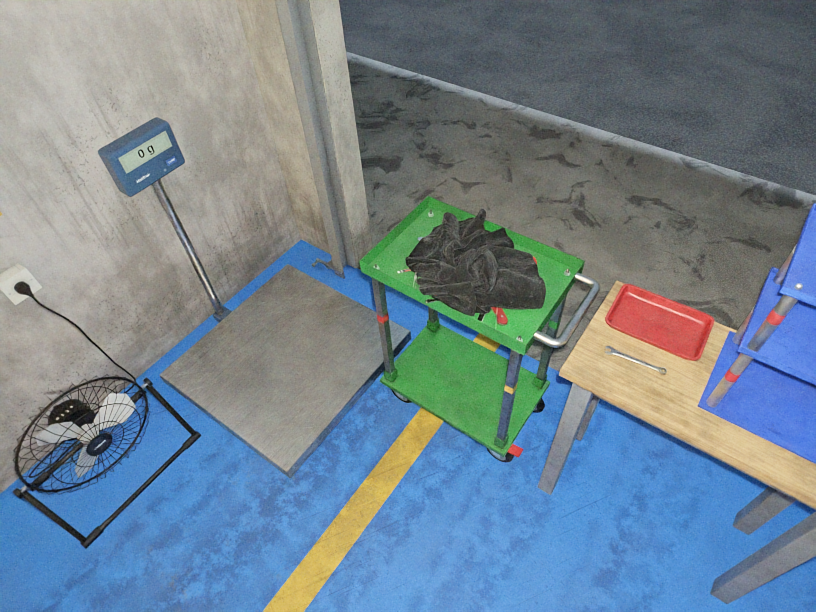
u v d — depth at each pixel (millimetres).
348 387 1973
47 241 1619
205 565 1675
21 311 1644
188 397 1979
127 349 2035
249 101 2011
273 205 2353
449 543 1685
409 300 2334
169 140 1690
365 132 3188
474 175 2877
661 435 1884
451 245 1407
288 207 2439
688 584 1582
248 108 2021
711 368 1218
